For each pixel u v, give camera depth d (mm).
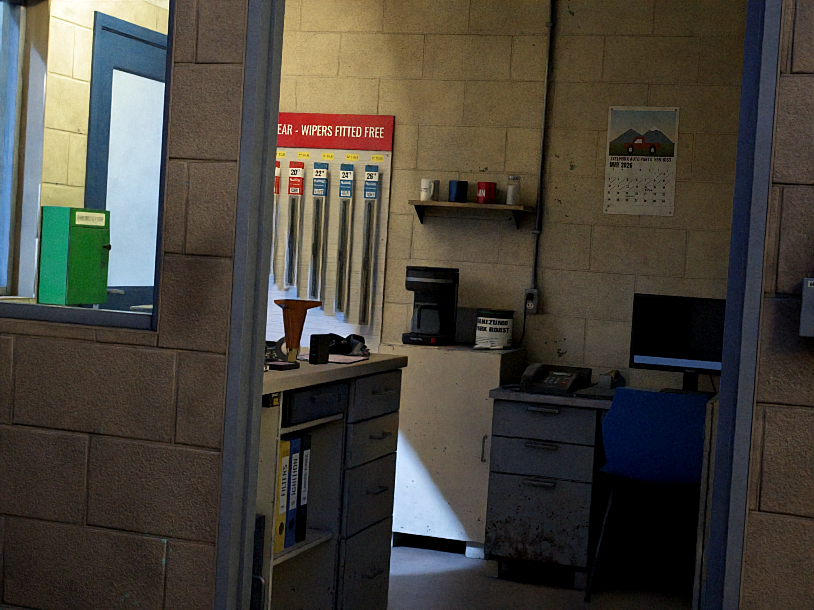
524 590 5117
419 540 5885
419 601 4861
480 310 5760
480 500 5560
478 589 5088
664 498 5742
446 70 6019
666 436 4921
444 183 6030
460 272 6013
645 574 5505
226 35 2836
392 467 4288
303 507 3767
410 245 6086
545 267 5894
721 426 2650
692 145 5683
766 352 2497
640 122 5745
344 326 6178
